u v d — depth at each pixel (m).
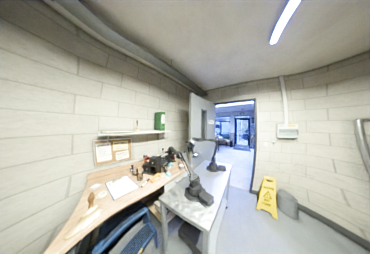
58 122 0.518
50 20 0.538
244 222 0.901
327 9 0.534
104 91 0.769
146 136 1.211
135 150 1.069
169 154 1.122
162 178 0.840
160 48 0.893
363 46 0.803
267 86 1.389
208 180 0.877
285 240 0.762
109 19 0.541
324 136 0.916
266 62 0.991
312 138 0.971
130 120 1.026
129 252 0.575
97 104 0.721
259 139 1.469
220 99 1.964
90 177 0.630
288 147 1.161
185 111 2.012
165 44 0.841
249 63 1.083
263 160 1.400
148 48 0.873
